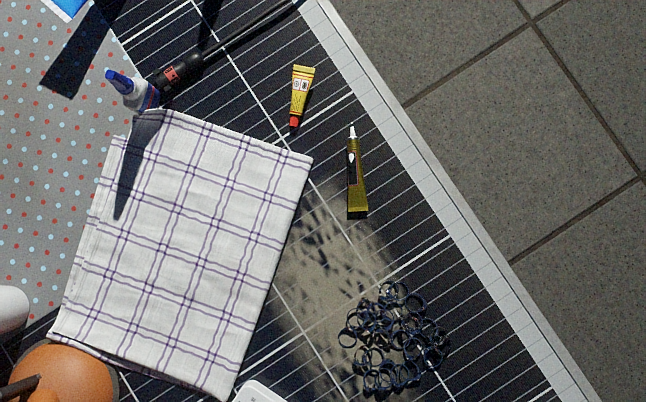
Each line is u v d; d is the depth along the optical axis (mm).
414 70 1410
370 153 602
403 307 589
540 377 579
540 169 1380
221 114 611
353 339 587
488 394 579
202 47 617
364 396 583
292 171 596
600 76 1392
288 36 615
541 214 1372
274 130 608
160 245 597
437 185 597
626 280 1352
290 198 589
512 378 579
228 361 580
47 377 559
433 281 590
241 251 593
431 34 1415
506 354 581
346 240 596
